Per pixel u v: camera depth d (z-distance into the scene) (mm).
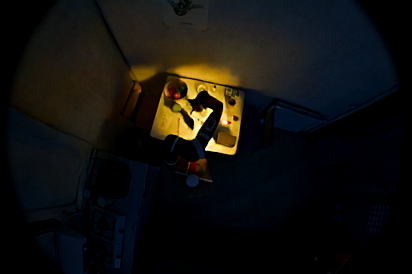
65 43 757
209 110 1752
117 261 1196
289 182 2391
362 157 1986
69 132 1045
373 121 2756
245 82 1689
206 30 1114
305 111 1834
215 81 1799
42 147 506
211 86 1808
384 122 1615
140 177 1437
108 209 1333
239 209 2280
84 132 1246
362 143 2033
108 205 1360
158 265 1694
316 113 1891
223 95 1794
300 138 2542
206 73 1684
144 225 1831
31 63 541
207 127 1138
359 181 1943
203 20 1023
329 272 1009
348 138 1777
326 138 2056
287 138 2529
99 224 1226
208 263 2083
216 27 1069
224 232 2193
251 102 2082
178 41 1283
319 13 699
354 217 1927
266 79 1545
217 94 1793
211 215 2244
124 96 1869
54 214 575
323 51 974
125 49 1460
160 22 1088
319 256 1375
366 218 1656
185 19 1036
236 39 1146
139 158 2347
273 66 1335
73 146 733
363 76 998
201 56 1432
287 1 713
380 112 2838
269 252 2150
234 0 814
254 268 2084
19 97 519
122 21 1085
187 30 1145
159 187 2284
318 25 786
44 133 509
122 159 1457
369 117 2764
